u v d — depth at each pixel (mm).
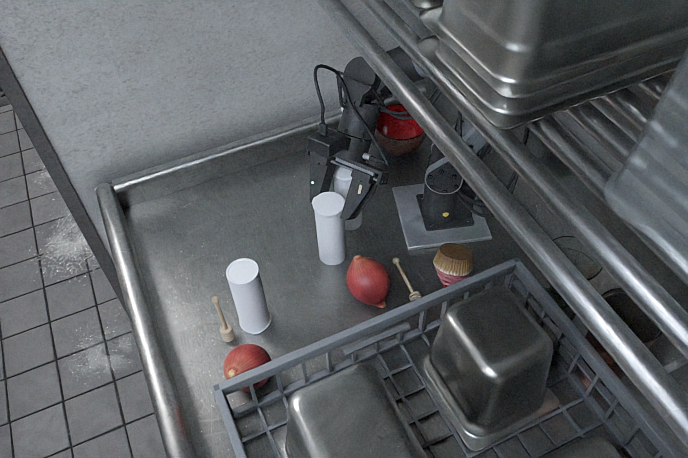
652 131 567
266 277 1084
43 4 928
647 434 800
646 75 605
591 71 554
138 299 994
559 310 905
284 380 956
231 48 1113
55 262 2273
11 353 2032
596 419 901
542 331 818
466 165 539
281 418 917
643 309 452
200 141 1228
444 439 887
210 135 1228
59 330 2083
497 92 539
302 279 1078
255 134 1274
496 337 811
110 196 1145
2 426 1873
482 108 580
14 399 1927
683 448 870
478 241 1121
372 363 970
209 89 1153
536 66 537
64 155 1121
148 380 907
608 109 895
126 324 2090
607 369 843
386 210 1176
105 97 1076
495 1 525
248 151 1232
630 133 871
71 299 2164
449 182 1033
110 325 2089
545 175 524
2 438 1848
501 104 571
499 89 544
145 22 1013
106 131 1123
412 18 1237
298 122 1262
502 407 838
